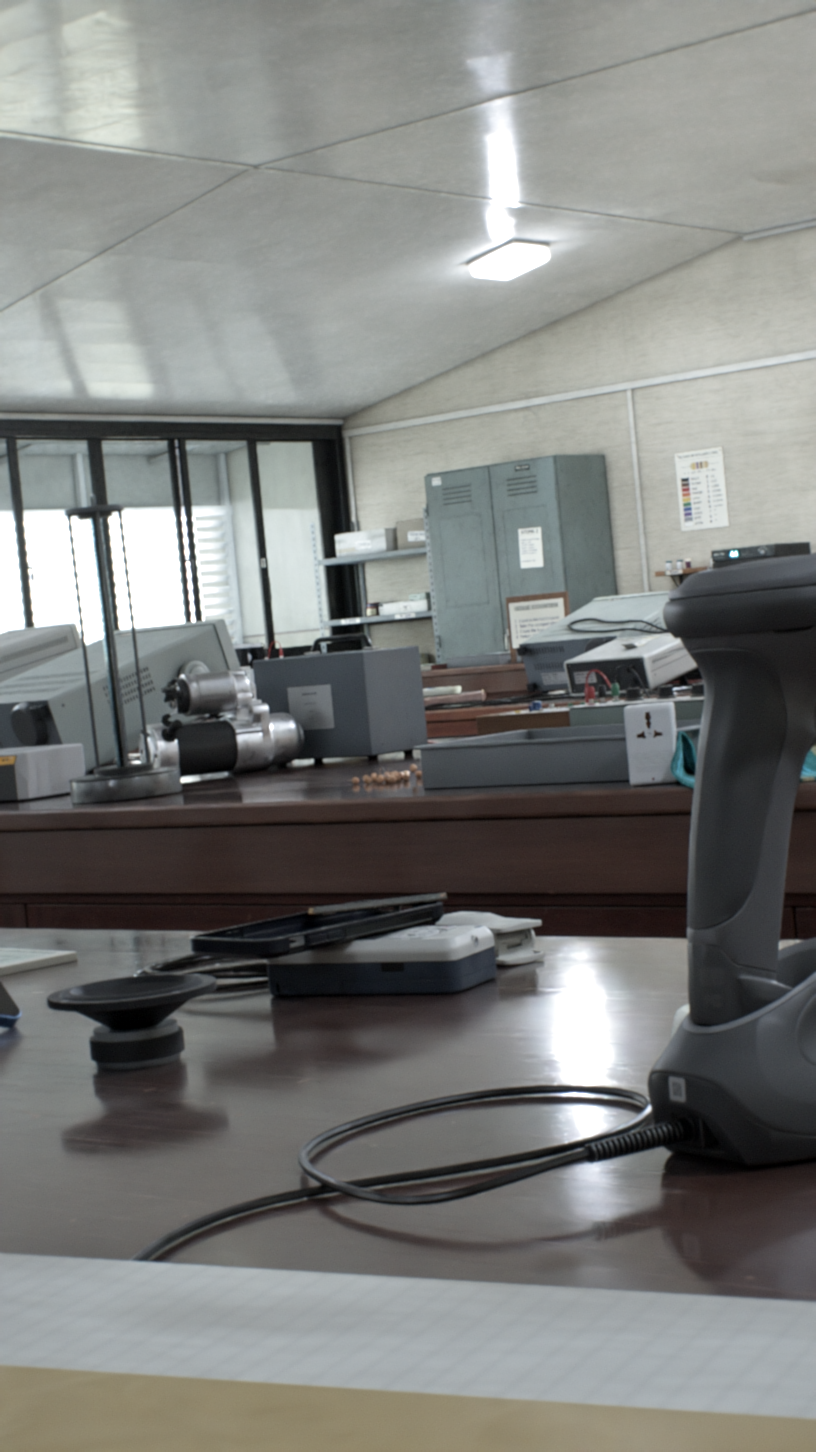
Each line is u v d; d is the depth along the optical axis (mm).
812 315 11892
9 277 9866
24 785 3518
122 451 14071
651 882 2612
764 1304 288
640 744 2645
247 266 10532
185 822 3069
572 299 12532
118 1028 1119
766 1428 236
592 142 9393
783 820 826
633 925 2657
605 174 10096
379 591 13915
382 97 8274
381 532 13403
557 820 2688
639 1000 1175
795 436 12019
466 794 2776
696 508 12437
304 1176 854
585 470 12632
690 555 12492
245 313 11267
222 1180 860
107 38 7157
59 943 1651
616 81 8363
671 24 7625
